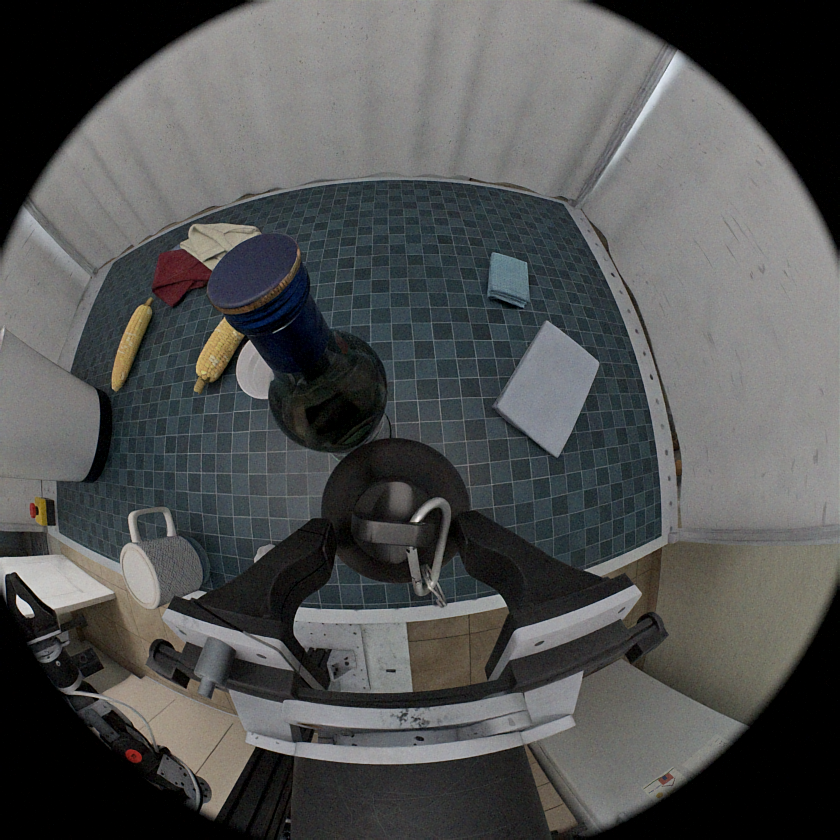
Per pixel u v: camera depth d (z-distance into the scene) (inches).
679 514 37.49
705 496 12.11
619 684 27.22
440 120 13.81
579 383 15.18
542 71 7.35
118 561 9.93
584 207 20.67
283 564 3.43
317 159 16.47
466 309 16.01
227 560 11.56
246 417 13.46
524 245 18.08
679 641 26.70
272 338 3.28
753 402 8.27
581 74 6.35
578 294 17.43
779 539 4.62
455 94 10.99
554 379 15.15
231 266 2.50
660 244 13.30
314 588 3.89
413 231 17.36
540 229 18.92
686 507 13.79
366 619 11.70
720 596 21.52
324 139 14.36
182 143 8.95
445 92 10.92
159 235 16.56
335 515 4.93
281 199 17.78
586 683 31.98
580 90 7.98
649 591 40.89
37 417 4.64
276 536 12.25
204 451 12.78
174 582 7.90
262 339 3.25
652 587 40.33
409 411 14.29
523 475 14.03
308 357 4.08
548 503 13.79
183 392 13.37
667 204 10.78
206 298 14.95
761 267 5.37
